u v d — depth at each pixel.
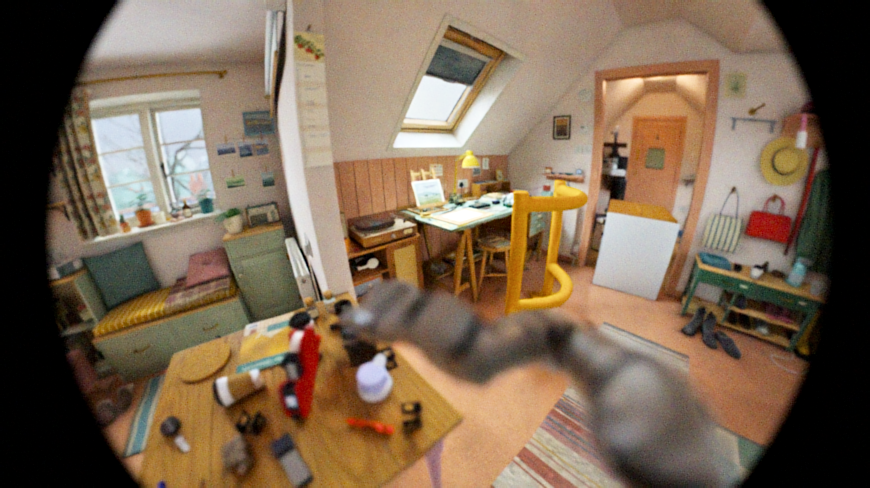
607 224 1.879
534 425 0.922
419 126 1.976
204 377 0.414
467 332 0.192
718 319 1.243
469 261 1.777
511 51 1.371
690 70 1.228
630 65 1.581
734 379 0.824
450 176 2.355
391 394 0.448
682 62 1.251
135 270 1.060
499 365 0.194
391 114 1.458
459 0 0.929
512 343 0.211
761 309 1.035
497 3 1.010
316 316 0.686
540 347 0.224
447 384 1.205
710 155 1.291
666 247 1.561
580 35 1.447
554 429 0.882
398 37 0.995
